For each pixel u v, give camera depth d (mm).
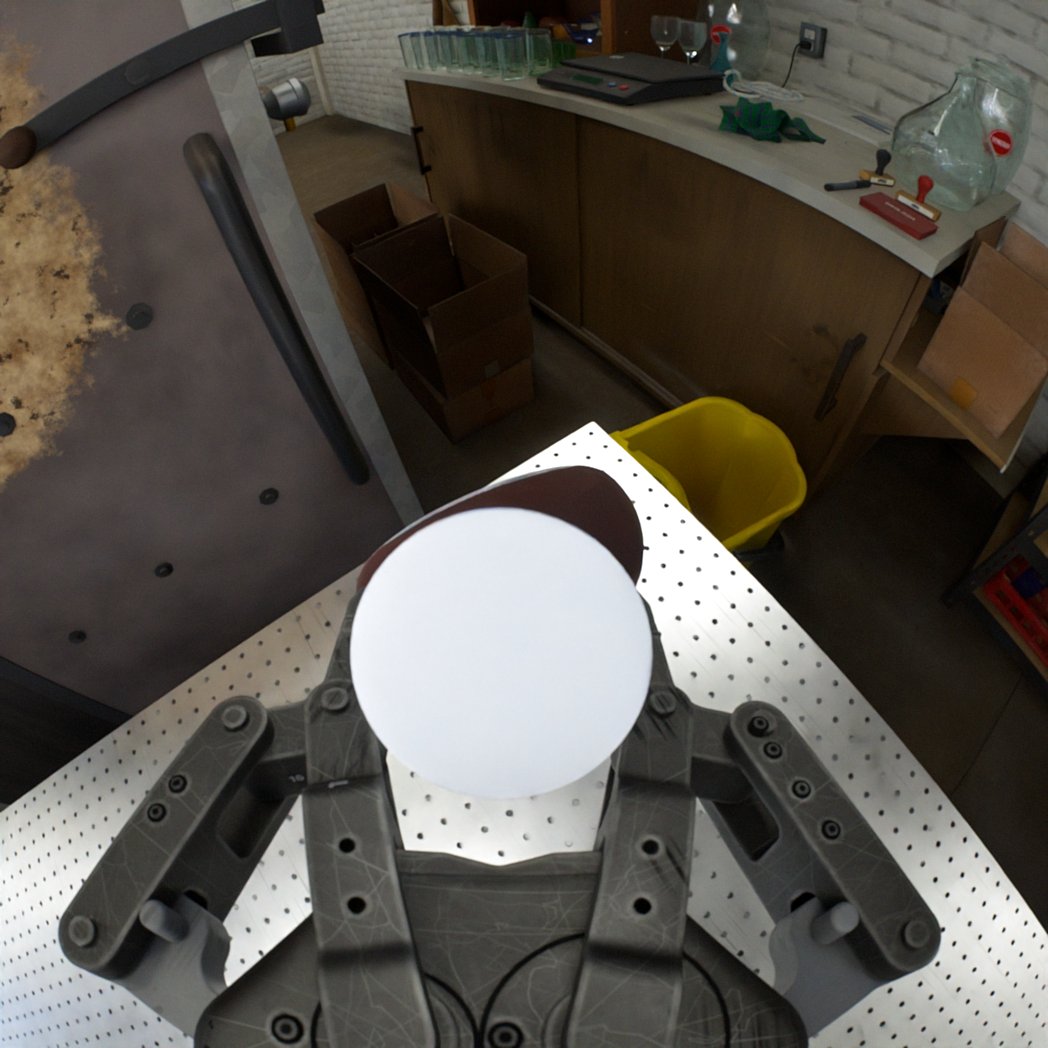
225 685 482
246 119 358
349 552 929
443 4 1982
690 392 1439
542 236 1532
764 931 334
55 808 405
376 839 63
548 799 412
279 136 4067
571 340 1862
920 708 1092
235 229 378
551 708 67
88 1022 267
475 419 1618
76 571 563
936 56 733
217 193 345
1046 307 519
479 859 389
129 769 435
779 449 1051
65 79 217
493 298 1302
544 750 67
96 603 618
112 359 439
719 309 1153
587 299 1587
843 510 1414
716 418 1141
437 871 66
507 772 67
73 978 295
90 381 435
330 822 64
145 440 530
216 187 341
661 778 78
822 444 1112
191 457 591
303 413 665
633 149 1032
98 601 619
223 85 319
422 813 412
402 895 58
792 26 1004
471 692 67
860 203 665
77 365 413
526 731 67
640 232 1206
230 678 486
